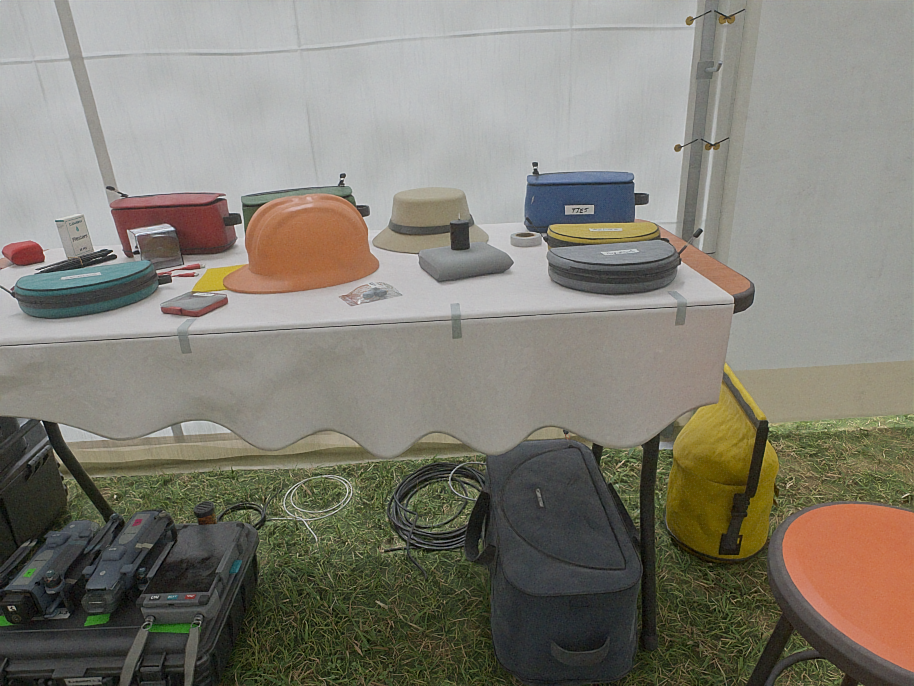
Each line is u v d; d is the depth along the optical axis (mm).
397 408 912
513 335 881
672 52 1421
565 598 1009
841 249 1634
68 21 1341
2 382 877
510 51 1408
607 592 1005
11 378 874
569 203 1266
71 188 1489
